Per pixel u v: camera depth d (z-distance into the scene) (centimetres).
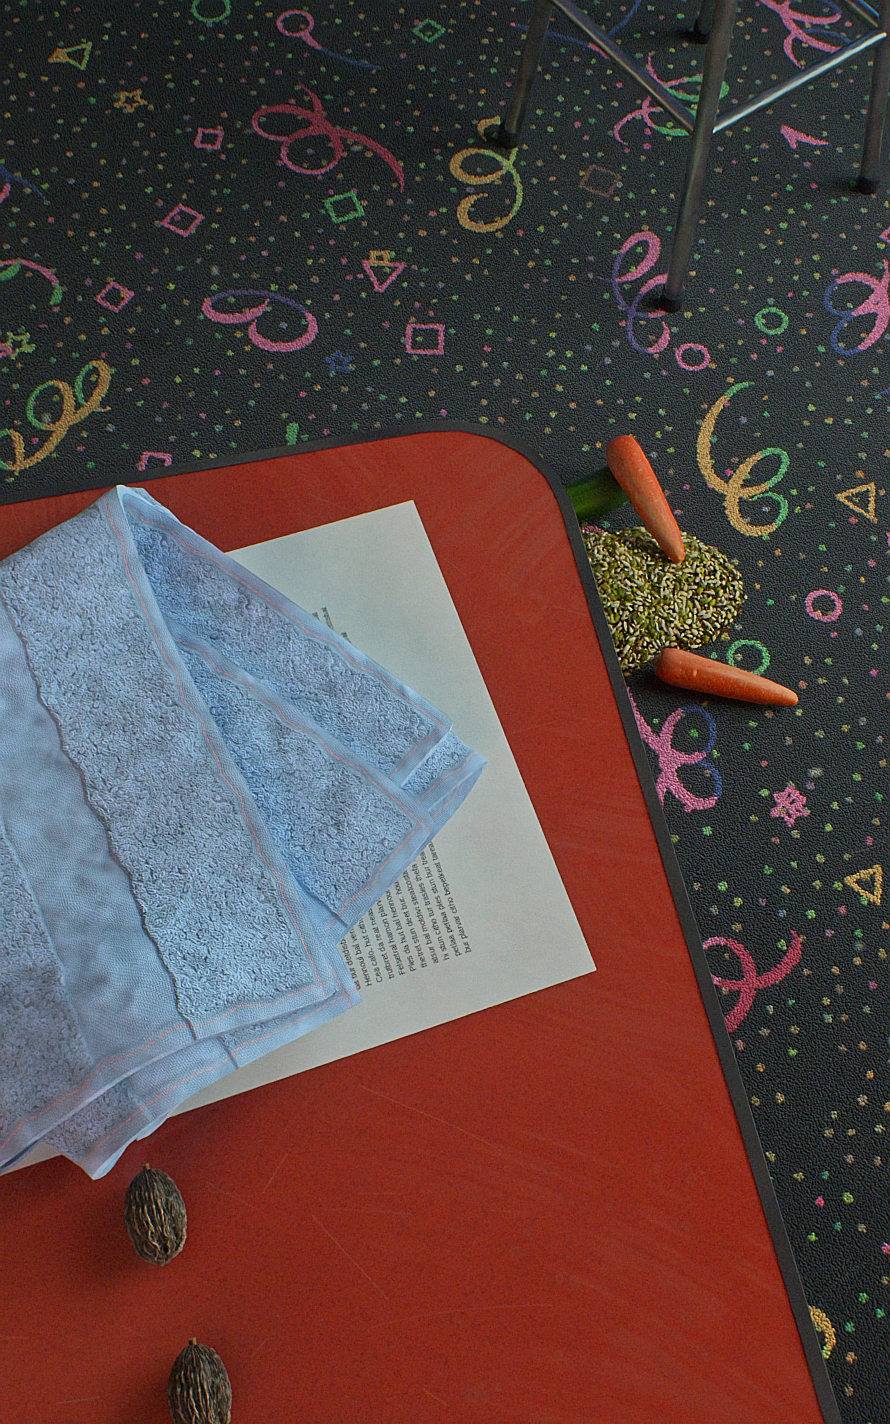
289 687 43.3
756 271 147.7
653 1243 39.1
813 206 151.4
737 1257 39.0
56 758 41.0
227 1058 37.3
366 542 47.5
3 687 41.6
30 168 150.5
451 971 41.8
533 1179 39.7
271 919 39.1
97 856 39.8
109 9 160.0
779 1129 113.4
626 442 128.8
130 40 158.2
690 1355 38.0
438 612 46.5
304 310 144.1
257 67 157.1
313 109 154.9
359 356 142.0
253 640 43.8
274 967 38.4
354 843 41.0
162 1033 36.4
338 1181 39.5
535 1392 37.5
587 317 144.7
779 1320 38.4
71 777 40.8
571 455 138.1
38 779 40.7
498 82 157.2
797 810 124.2
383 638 46.1
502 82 157.2
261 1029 38.1
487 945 42.2
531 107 155.9
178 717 41.6
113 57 157.1
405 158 152.5
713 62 121.0
